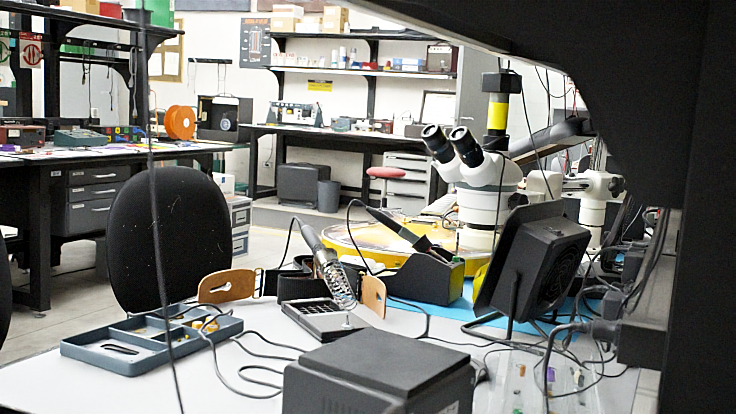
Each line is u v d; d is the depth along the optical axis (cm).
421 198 657.2
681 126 44.3
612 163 204.9
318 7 746.9
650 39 44.5
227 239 206.0
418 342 76.8
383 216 130.7
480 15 48.7
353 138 674.8
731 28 41.0
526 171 1191.8
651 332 75.2
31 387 83.5
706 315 43.2
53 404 79.5
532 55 124.9
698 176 42.5
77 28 831.2
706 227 42.7
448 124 673.5
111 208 176.6
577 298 99.7
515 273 105.0
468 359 73.9
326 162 769.6
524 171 1193.5
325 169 725.7
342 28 716.6
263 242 547.9
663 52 44.3
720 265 42.6
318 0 746.0
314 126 711.5
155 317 108.7
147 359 89.6
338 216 688.4
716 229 42.5
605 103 46.0
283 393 72.1
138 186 180.7
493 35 115.1
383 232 158.8
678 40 43.9
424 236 129.5
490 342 109.6
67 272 425.1
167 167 190.5
